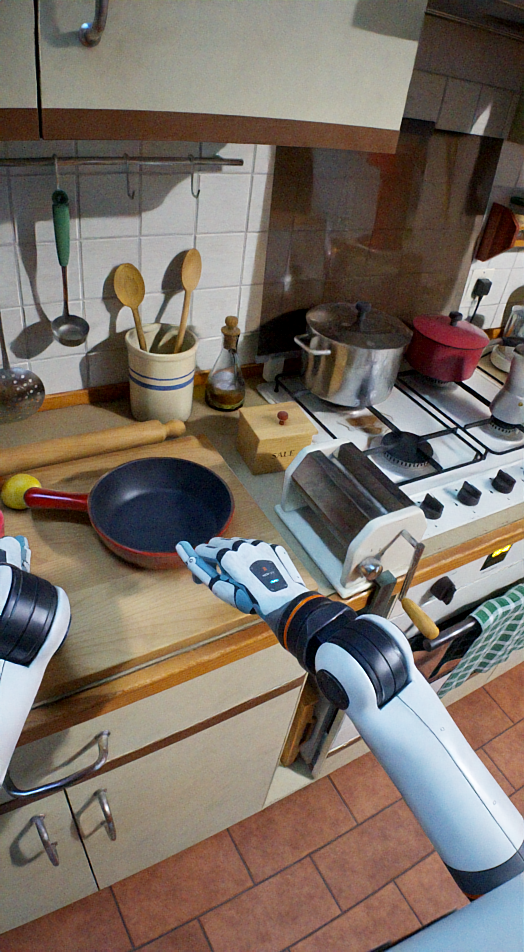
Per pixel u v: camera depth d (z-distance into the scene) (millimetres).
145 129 532
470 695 1719
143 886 1215
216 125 563
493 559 1012
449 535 912
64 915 1142
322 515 781
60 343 885
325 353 1028
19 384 912
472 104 1068
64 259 825
